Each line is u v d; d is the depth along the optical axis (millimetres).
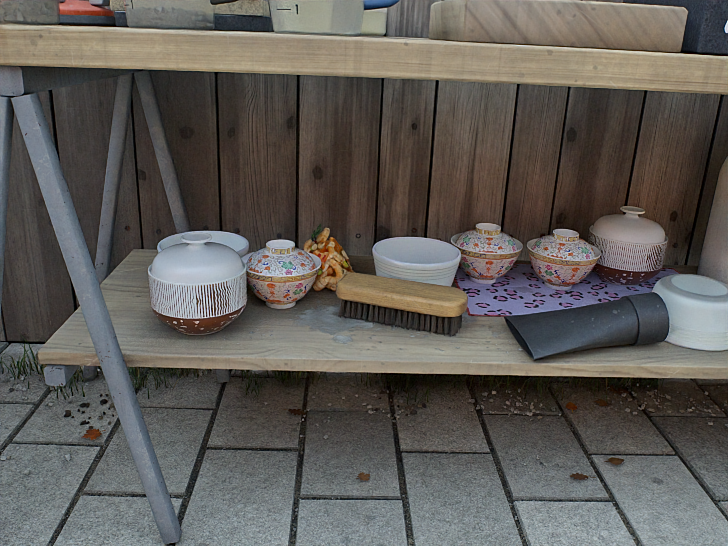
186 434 1108
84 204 1193
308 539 887
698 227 1241
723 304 855
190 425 1133
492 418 1192
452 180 1196
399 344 847
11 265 1228
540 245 1035
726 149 1190
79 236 722
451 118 1157
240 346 823
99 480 983
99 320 748
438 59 654
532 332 845
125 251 1227
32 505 926
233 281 821
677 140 1183
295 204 1205
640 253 1030
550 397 1269
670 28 662
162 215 1203
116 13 847
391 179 1192
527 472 1046
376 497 980
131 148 1161
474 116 1157
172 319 813
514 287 1055
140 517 915
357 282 906
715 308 853
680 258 1264
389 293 878
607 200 1219
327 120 1152
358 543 884
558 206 1220
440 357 818
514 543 896
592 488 1015
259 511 936
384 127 1159
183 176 1179
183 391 1234
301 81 1128
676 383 1340
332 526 913
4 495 942
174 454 1054
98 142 1155
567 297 1023
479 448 1105
